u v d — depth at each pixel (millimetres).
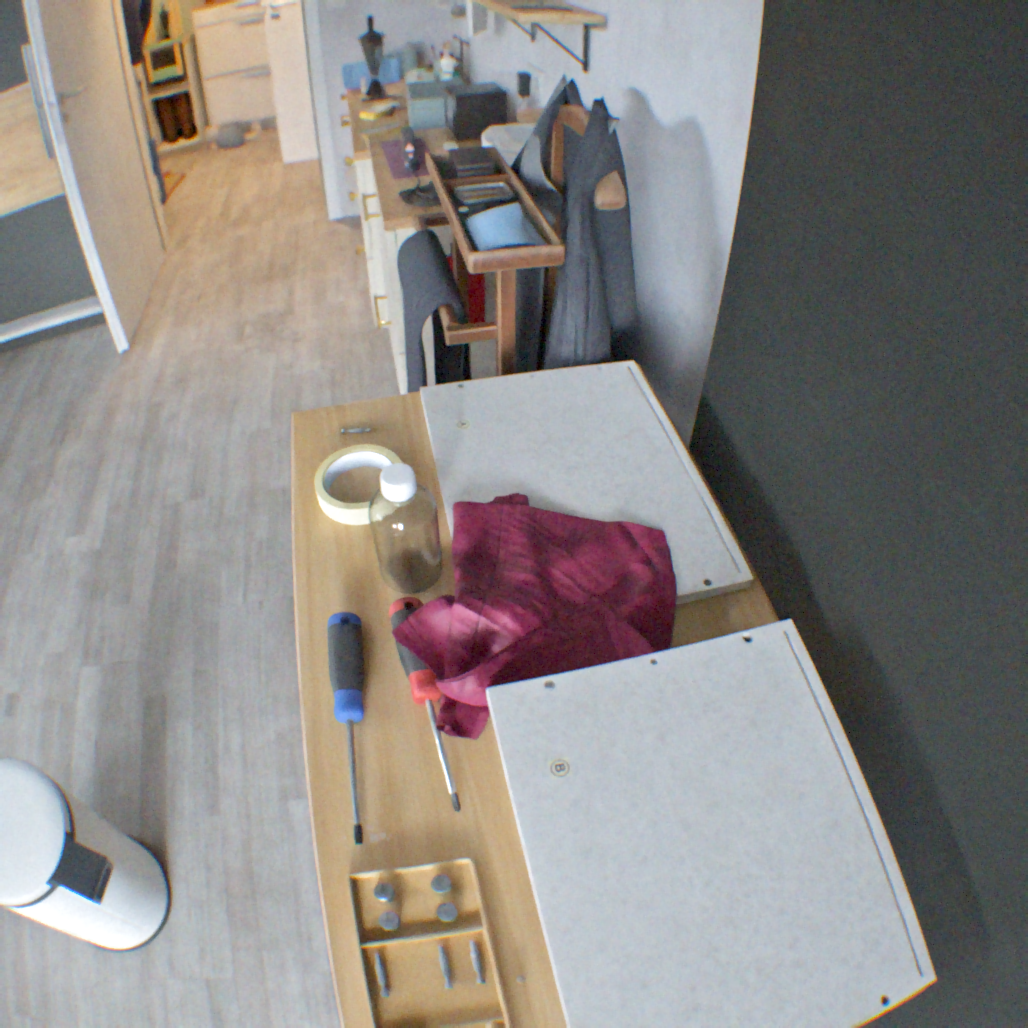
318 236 2960
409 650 598
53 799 854
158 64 3872
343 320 2452
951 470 440
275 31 3083
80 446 2044
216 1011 977
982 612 418
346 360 2281
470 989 422
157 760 1342
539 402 837
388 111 1947
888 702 549
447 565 696
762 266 660
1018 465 366
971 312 385
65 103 1705
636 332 1029
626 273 942
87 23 1773
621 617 624
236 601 1635
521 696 546
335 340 2365
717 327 793
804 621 697
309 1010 999
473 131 1553
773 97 546
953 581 451
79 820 893
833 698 647
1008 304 346
